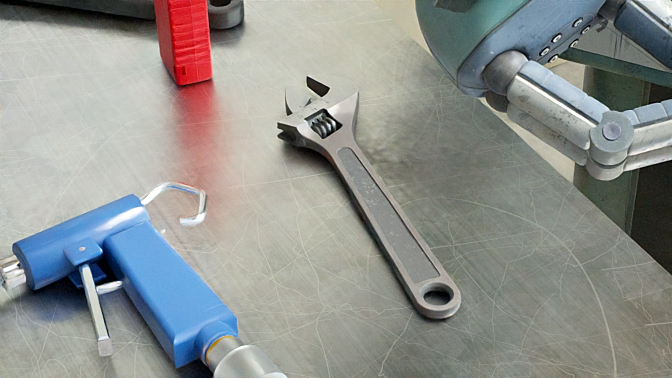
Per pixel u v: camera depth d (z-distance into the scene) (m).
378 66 0.877
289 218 0.768
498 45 0.496
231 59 0.886
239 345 0.668
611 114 0.489
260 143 0.820
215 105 0.849
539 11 0.497
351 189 0.771
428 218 0.765
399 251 0.735
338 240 0.753
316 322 0.706
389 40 0.899
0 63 0.889
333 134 0.806
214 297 0.689
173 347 0.669
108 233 0.730
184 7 0.833
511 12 0.495
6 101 0.858
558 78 0.496
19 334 0.705
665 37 0.503
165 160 0.809
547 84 0.493
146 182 0.795
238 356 0.653
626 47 0.938
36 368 0.687
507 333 0.697
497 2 0.496
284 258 0.743
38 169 0.806
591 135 0.488
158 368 0.685
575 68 2.473
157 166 0.805
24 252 0.714
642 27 0.506
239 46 0.897
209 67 0.863
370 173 0.781
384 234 0.744
